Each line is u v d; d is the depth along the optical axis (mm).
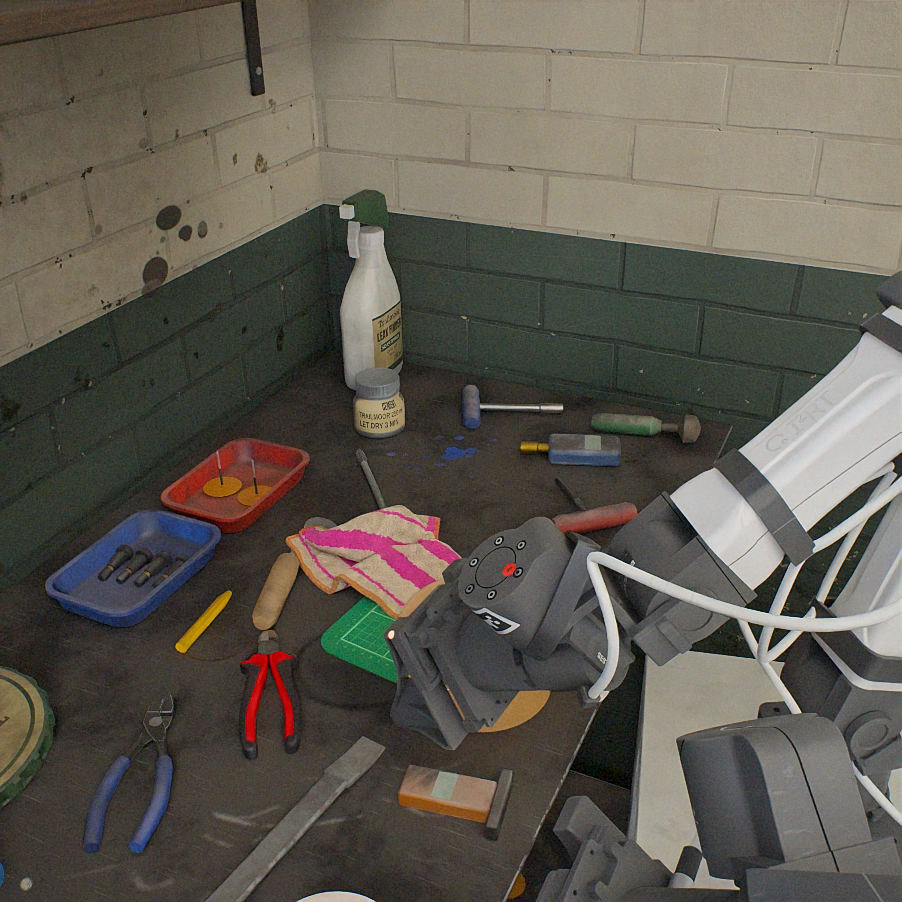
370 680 935
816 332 1276
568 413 1385
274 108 1348
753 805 373
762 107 1181
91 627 1007
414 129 1385
